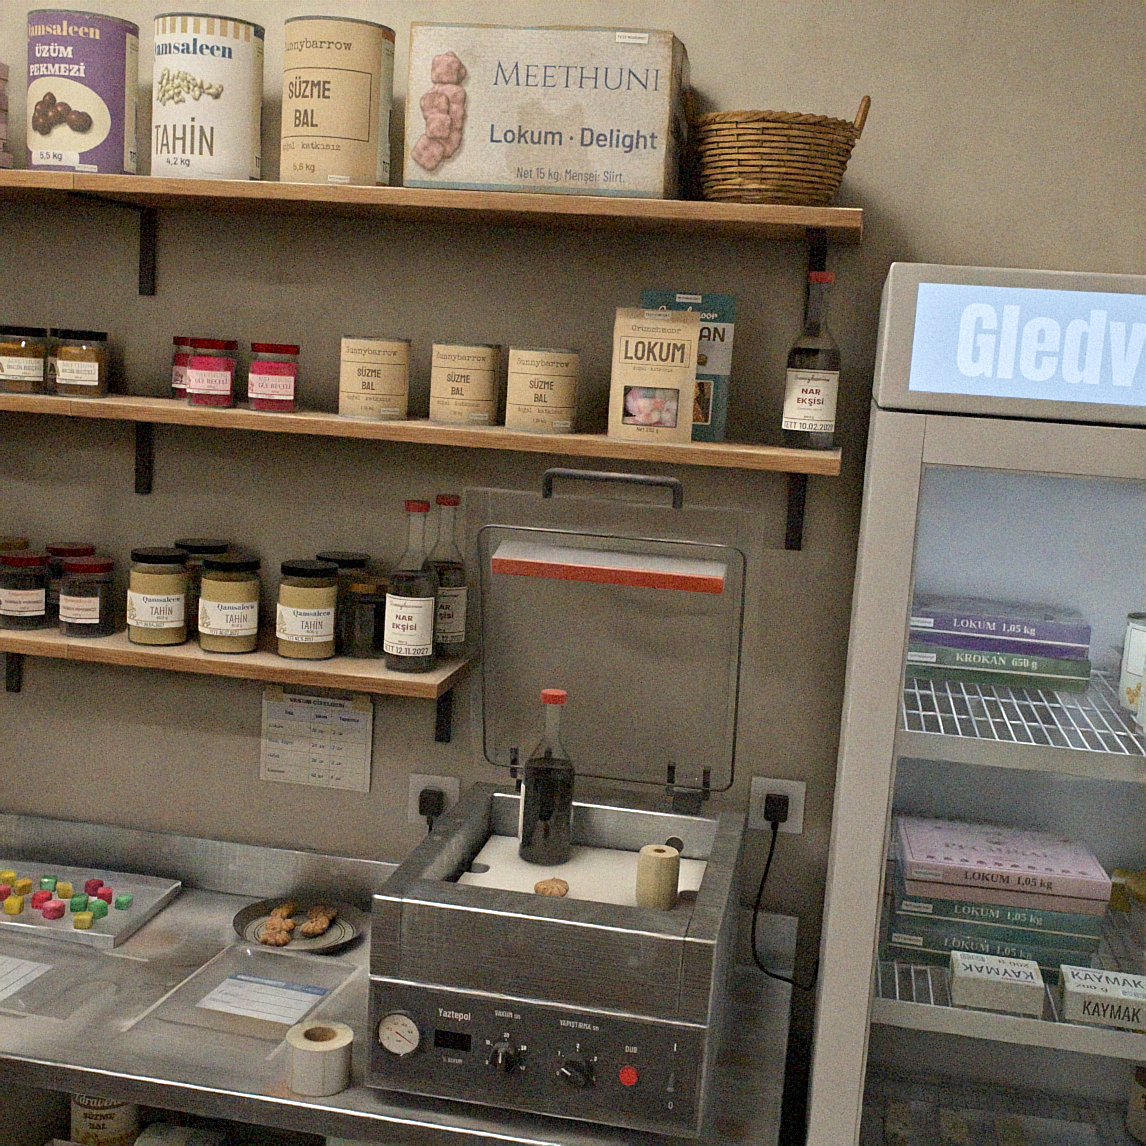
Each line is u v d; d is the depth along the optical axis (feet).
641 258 7.182
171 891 7.841
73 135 6.912
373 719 7.773
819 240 6.639
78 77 6.876
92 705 8.074
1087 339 4.842
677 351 6.574
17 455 7.956
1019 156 6.792
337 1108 5.858
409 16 7.236
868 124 6.898
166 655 6.979
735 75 6.982
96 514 7.915
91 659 7.055
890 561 5.049
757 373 7.151
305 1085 5.926
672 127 6.372
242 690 7.893
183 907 7.766
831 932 5.265
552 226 7.069
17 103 7.683
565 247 7.245
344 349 6.833
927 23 6.790
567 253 7.247
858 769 5.167
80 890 7.867
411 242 7.387
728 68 6.984
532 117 6.333
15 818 8.178
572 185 6.347
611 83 6.256
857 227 6.123
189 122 6.781
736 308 7.128
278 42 7.377
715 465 6.366
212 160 6.821
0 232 7.799
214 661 6.935
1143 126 6.675
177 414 6.802
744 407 7.185
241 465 7.720
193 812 8.046
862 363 7.051
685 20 6.991
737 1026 6.802
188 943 7.320
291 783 7.912
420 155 6.436
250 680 7.876
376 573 7.659
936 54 6.800
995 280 4.873
